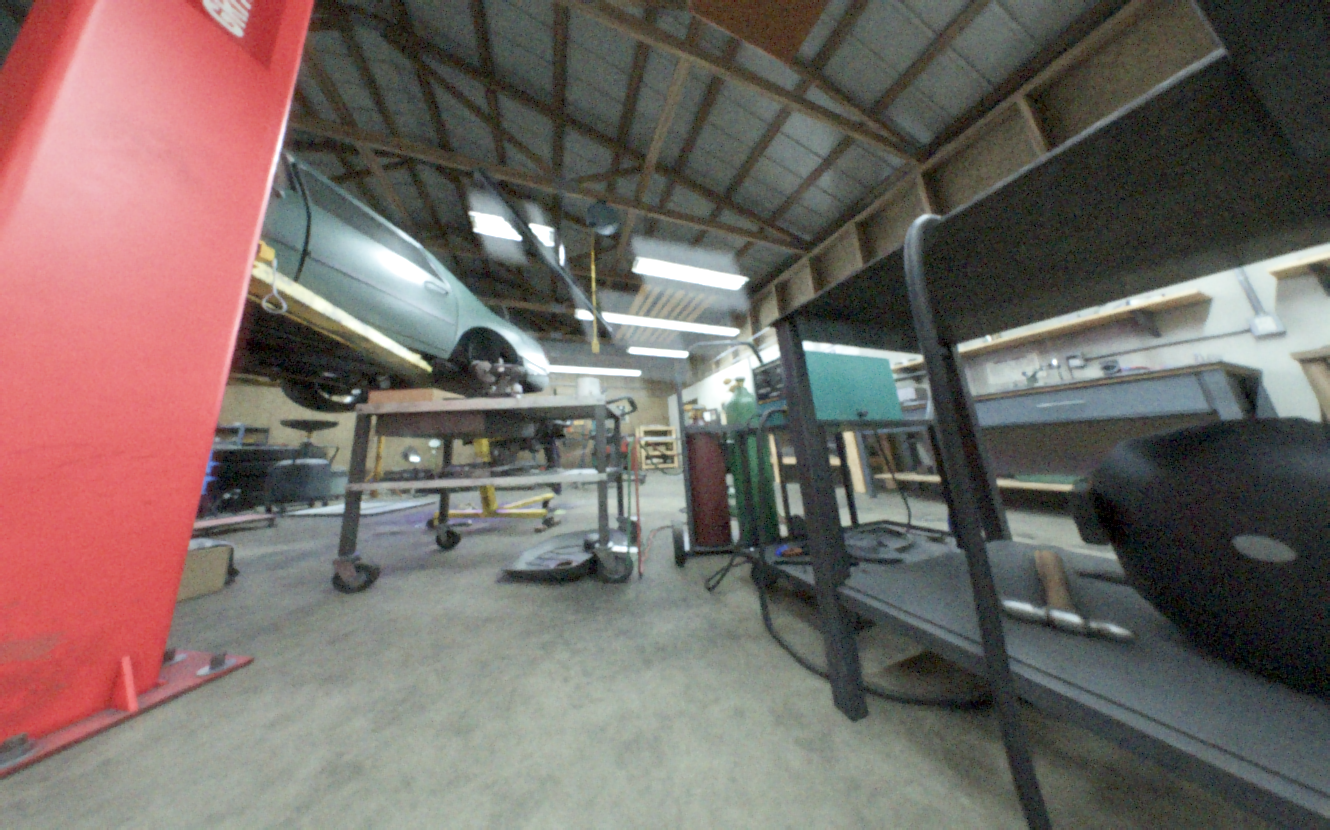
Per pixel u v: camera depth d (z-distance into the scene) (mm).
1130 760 393
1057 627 359
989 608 279
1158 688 275
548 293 6235
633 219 3194
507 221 1877
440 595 952
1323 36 181
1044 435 1935
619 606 839
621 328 5984
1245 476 277
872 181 2980
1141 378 1285
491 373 1276
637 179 3437
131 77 619
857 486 2599
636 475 1034
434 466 5936
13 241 496
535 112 2959
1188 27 1565
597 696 531
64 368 525
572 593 929
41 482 498
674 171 3212
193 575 1007
